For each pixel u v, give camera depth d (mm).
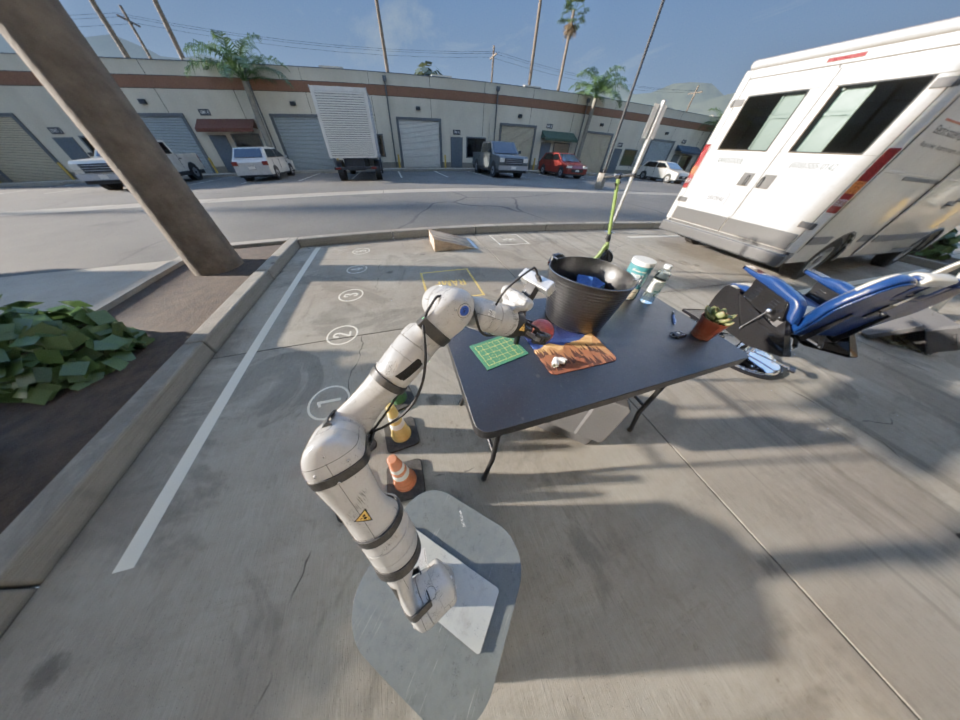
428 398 1521
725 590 845
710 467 1207
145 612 755
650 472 1188
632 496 1101
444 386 1600
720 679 687
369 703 647
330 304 2353
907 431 1386
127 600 773
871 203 2443
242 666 684
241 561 876
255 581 835
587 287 734
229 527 956
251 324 2071
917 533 975
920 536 966
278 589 823
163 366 1473
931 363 1925
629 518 1032
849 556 917
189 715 611
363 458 330
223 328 1893
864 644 734
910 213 2797
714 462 1228
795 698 656
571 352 823
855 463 1225
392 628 591
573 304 809
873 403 1558
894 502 1073
